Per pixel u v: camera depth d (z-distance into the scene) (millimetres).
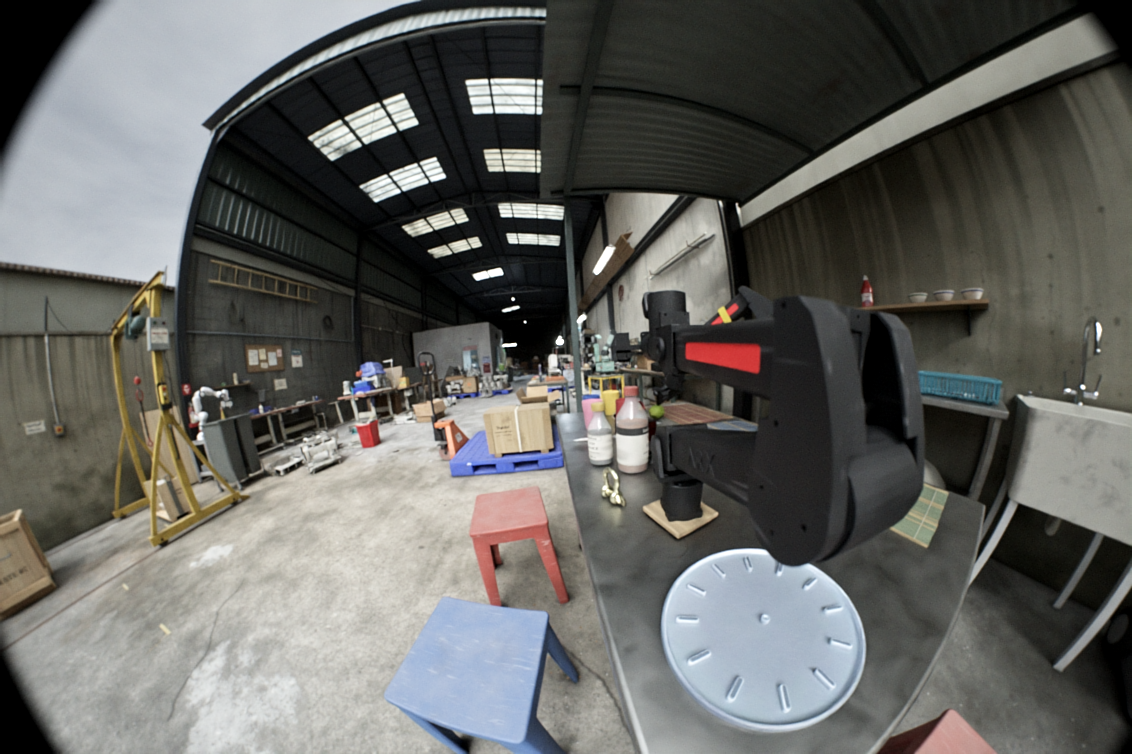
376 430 3009
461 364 9500
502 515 811
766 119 732
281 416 2869
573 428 890
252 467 1388
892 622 80
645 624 178
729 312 594
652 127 937
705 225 2420
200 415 1024
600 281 6766
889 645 65
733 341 146
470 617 395
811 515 65
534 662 307
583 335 9692
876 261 808
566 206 1534
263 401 2431
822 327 63
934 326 557
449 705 198
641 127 937
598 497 425
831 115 513
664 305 332
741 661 118
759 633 137
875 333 81
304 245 2971
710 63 447
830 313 64
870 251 824
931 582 83
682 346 244
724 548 261
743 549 242
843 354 62
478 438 2775
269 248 2036
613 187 1562
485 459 2103
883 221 664
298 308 3208
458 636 342
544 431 2161
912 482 53
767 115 690
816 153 842
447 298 13015
